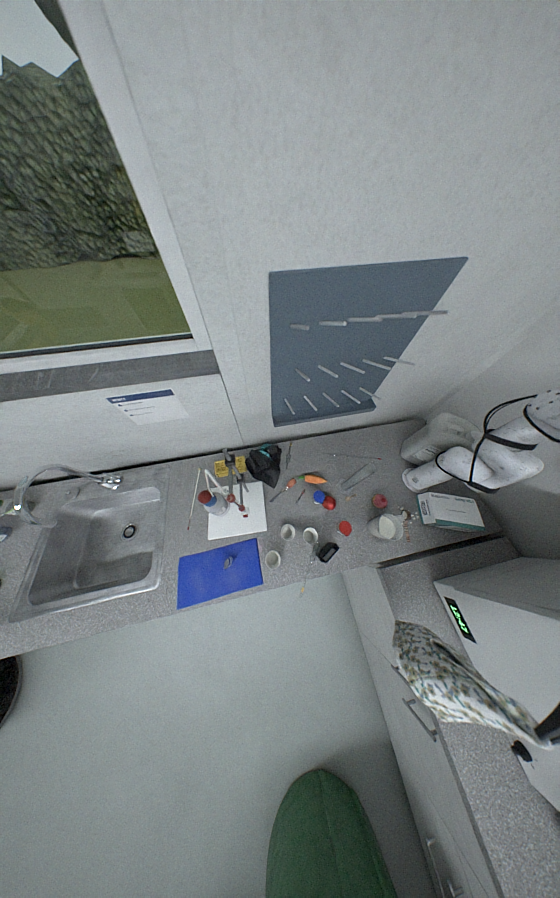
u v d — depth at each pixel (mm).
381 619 890
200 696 1166
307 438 1057
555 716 291
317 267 414
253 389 706
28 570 745
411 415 1187
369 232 380
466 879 614
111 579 869
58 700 1154
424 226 389
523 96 280
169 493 901
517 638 476
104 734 1092
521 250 466
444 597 683
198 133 256
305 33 217
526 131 309
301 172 300
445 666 421
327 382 736
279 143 274
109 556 913
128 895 870
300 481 935
